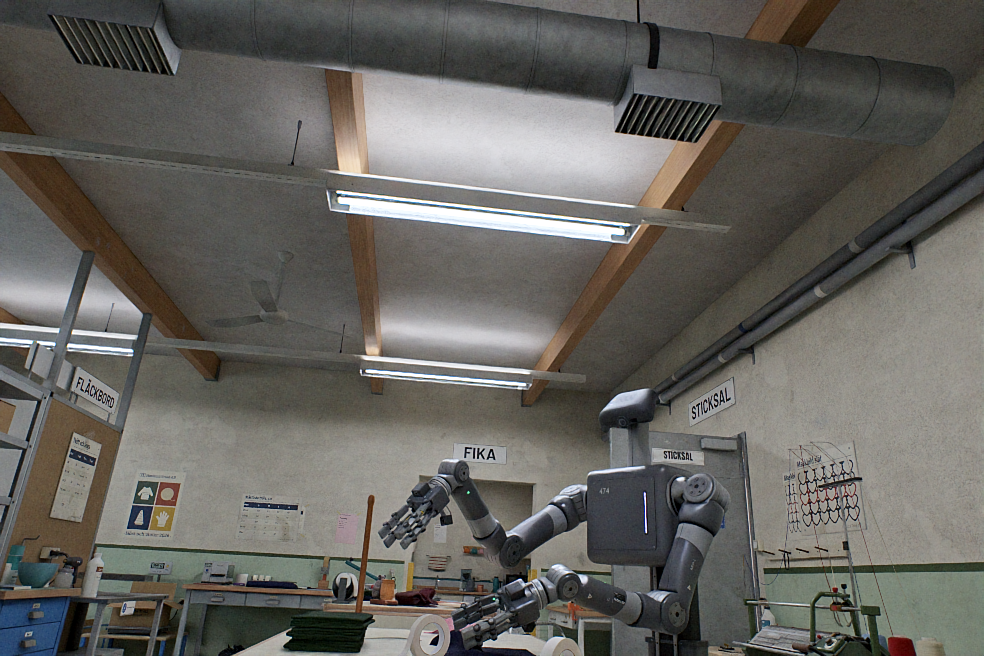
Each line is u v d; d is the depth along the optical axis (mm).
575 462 7447
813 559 3644
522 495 11497
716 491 1730
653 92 2153
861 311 3439
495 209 3288
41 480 4013
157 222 4450
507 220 3383
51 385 4032
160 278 5316
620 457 4389
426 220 3391
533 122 3296
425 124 3352
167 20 2062
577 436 7556
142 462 6844
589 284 4930
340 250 4700
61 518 4274
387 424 7317
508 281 5042
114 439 4944
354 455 7152
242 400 7201
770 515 4114
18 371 6999
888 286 3255
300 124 3366
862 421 3351
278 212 4246
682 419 5604
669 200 3458
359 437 7227
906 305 3121
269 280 5246
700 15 2636
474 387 7600
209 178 3916
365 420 7301
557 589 1475
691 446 4480
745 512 4367
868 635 2665
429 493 1627
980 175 2634
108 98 3287
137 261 4987
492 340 6285
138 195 4137
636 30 2196
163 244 4750
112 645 6216
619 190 3819
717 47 2213
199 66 3045
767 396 4281
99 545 6521
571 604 5629
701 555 1673
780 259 4280
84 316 6228
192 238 4641
